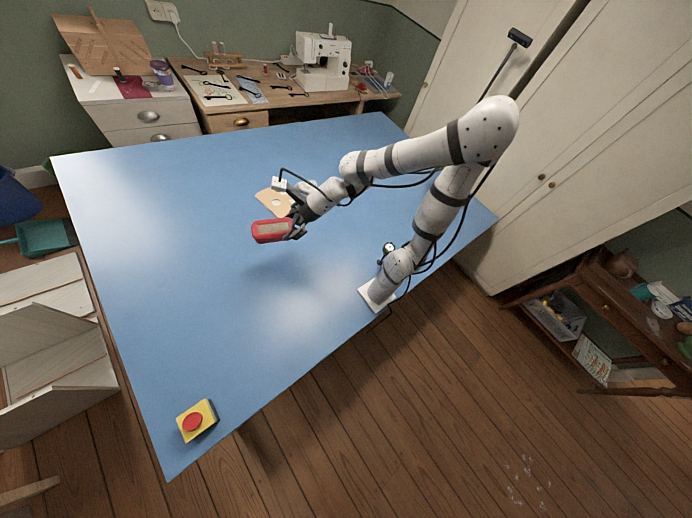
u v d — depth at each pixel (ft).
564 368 6.109
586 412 5.610
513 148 4.469
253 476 3.485
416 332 5.477
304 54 4.706
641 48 2.916
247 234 3.081
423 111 5.497
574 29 3.248
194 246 2.798
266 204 3.367
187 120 4.351
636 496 4.882
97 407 3.408
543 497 4.398
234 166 3.644
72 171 2.865
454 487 4.099
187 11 4.271
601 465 5.025
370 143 5.082
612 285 4.446
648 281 4.886
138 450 3.300
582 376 6.134
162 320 2.313
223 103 4.222
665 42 2.770
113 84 3.704
